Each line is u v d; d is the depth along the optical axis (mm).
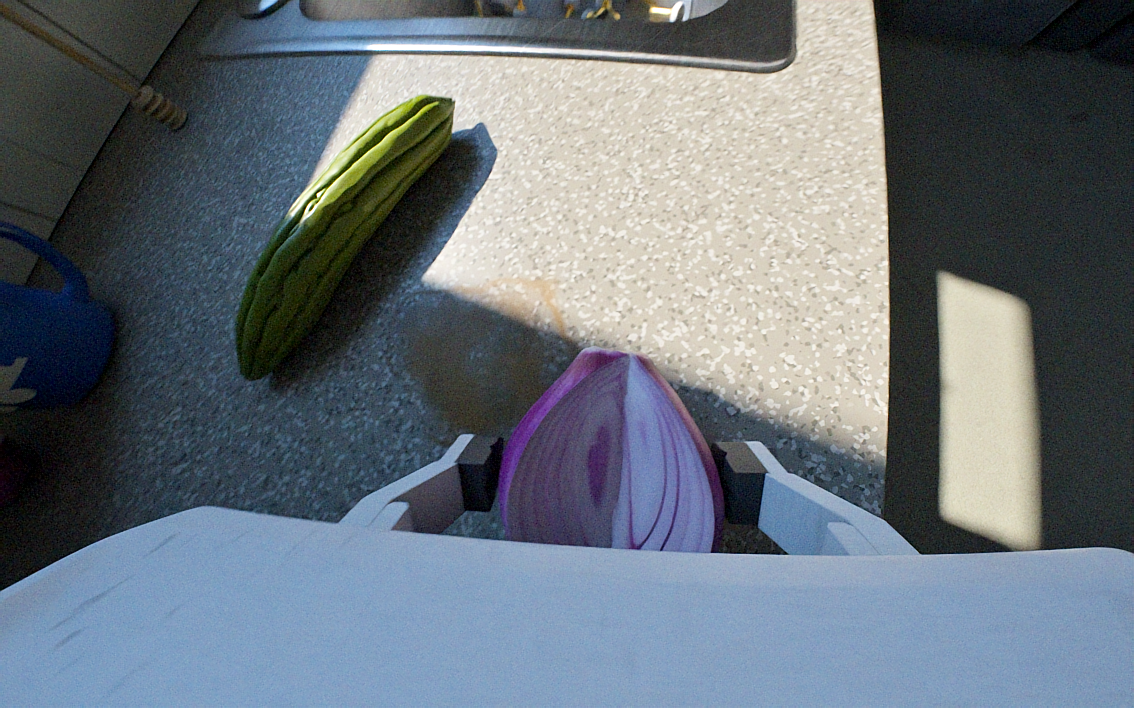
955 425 869
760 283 140
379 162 143
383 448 143
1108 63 1078
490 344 148
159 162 213
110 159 224
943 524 815
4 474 145
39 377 146
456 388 145
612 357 95
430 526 80
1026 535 779
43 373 147
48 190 206
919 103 1128
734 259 144
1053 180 998
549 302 149
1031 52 1128
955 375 900
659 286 146
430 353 150
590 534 87
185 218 195
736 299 140
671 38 178
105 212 209
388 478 139
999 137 1059
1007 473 821
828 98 159
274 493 143
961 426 867
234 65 229
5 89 176
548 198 164
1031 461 819
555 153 170
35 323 144
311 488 142
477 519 131
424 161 161
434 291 158
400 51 203
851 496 117
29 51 182
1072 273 920
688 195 155
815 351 131
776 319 136
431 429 142
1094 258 921
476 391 143
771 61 164
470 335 150
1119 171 974
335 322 161
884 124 1124
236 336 137
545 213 162
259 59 226
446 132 163
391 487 75
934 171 1058
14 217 193
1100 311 882
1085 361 857
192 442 155
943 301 954
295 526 55
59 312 155
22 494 162
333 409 150
